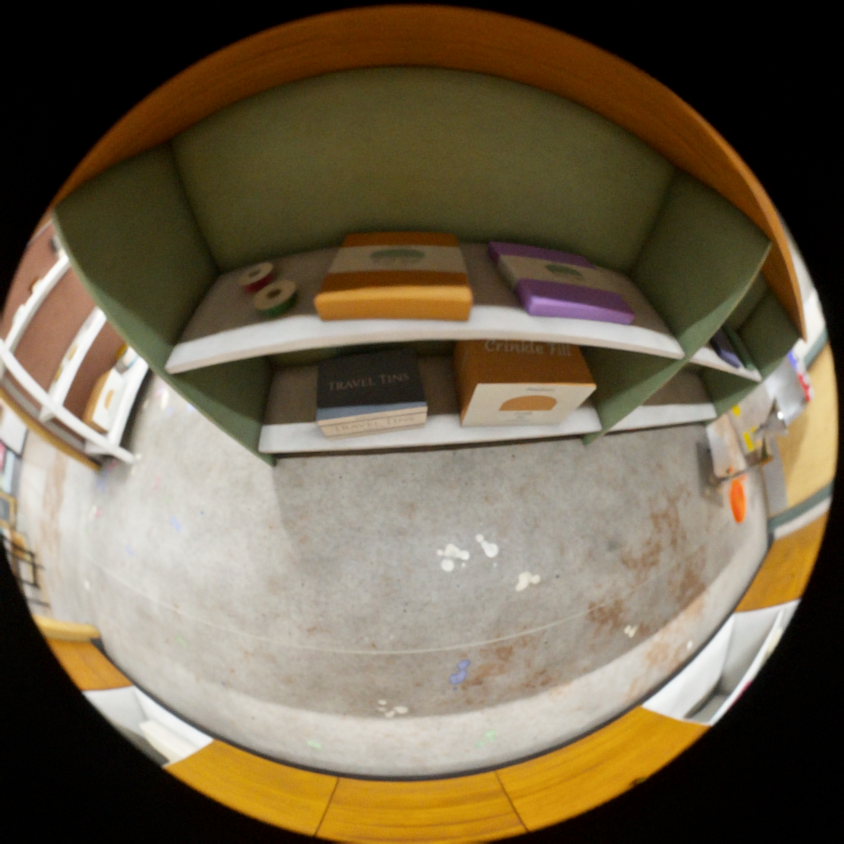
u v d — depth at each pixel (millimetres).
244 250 395
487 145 251
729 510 608
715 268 187
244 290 370
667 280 337
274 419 689
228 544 630
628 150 163
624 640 467
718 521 597
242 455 763
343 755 308
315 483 731
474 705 429
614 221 339
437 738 366
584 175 263
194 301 361
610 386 632
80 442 550
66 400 443
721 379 674
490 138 237
